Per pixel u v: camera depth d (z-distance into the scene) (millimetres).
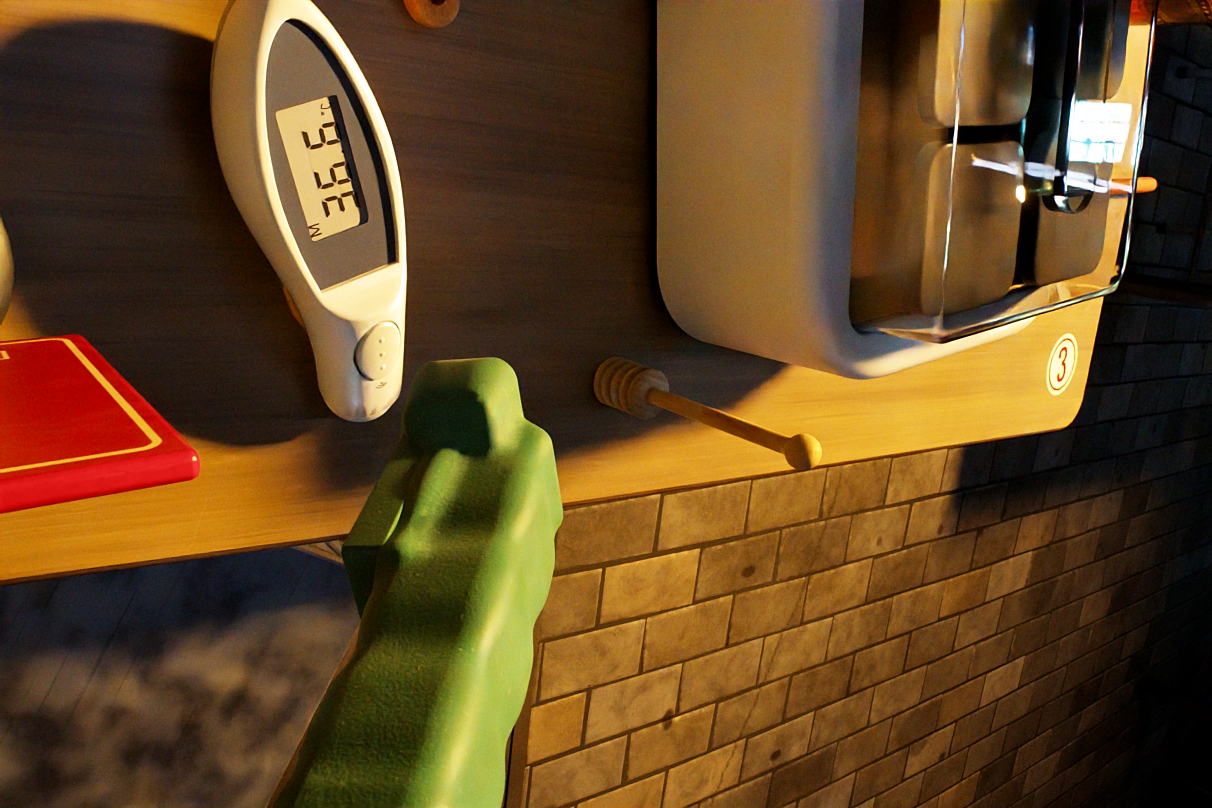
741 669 1767
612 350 403
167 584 493
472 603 107
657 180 388
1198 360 2882
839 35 316
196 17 274
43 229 262
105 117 266
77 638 469
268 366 313
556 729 1507
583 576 1467
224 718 529
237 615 521
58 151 260
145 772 507
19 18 247
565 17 352
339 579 556
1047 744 2823
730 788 1843
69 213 266
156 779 512
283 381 317
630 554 1519
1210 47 2453
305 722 563
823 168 327
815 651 1907
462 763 90
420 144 328
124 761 498
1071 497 2505
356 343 285
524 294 369
